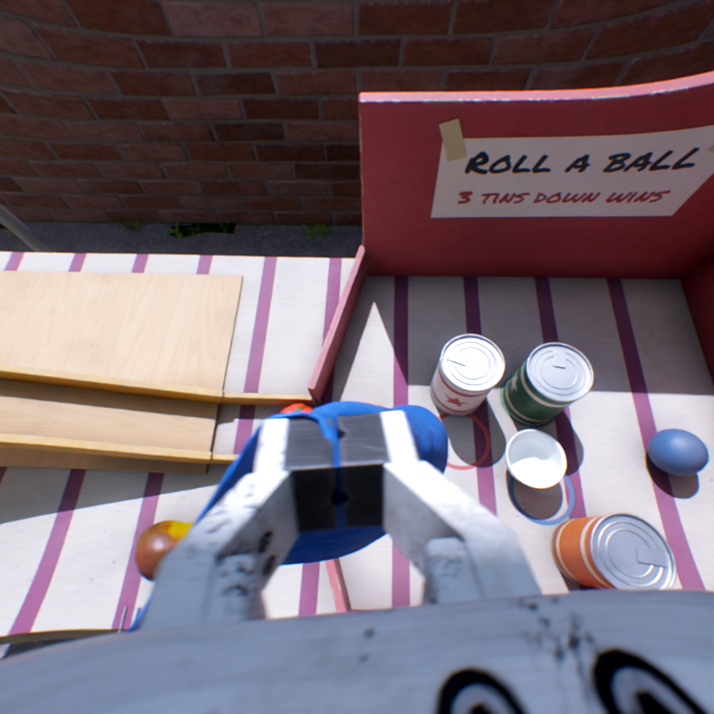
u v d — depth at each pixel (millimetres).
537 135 453
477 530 65
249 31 1061
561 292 674
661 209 539
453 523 66
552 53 1075
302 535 160
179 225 1719
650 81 1138
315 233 1675
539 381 509
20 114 1328
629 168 485
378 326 664
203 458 552
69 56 1157
